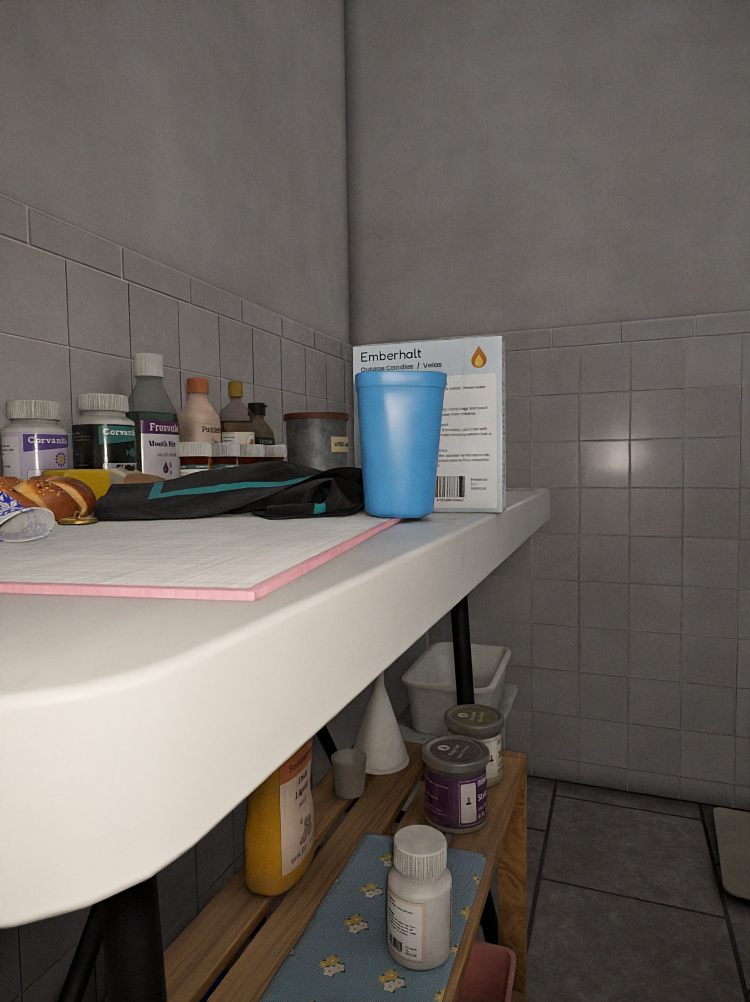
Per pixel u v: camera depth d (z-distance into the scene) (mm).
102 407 726
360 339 1669
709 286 1371
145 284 929
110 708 124
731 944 1015
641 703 1461
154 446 823
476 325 1557
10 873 117
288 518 441
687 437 1395
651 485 1427
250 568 236
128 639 152
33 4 760
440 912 471
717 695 1403
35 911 119
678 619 1423
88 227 841
